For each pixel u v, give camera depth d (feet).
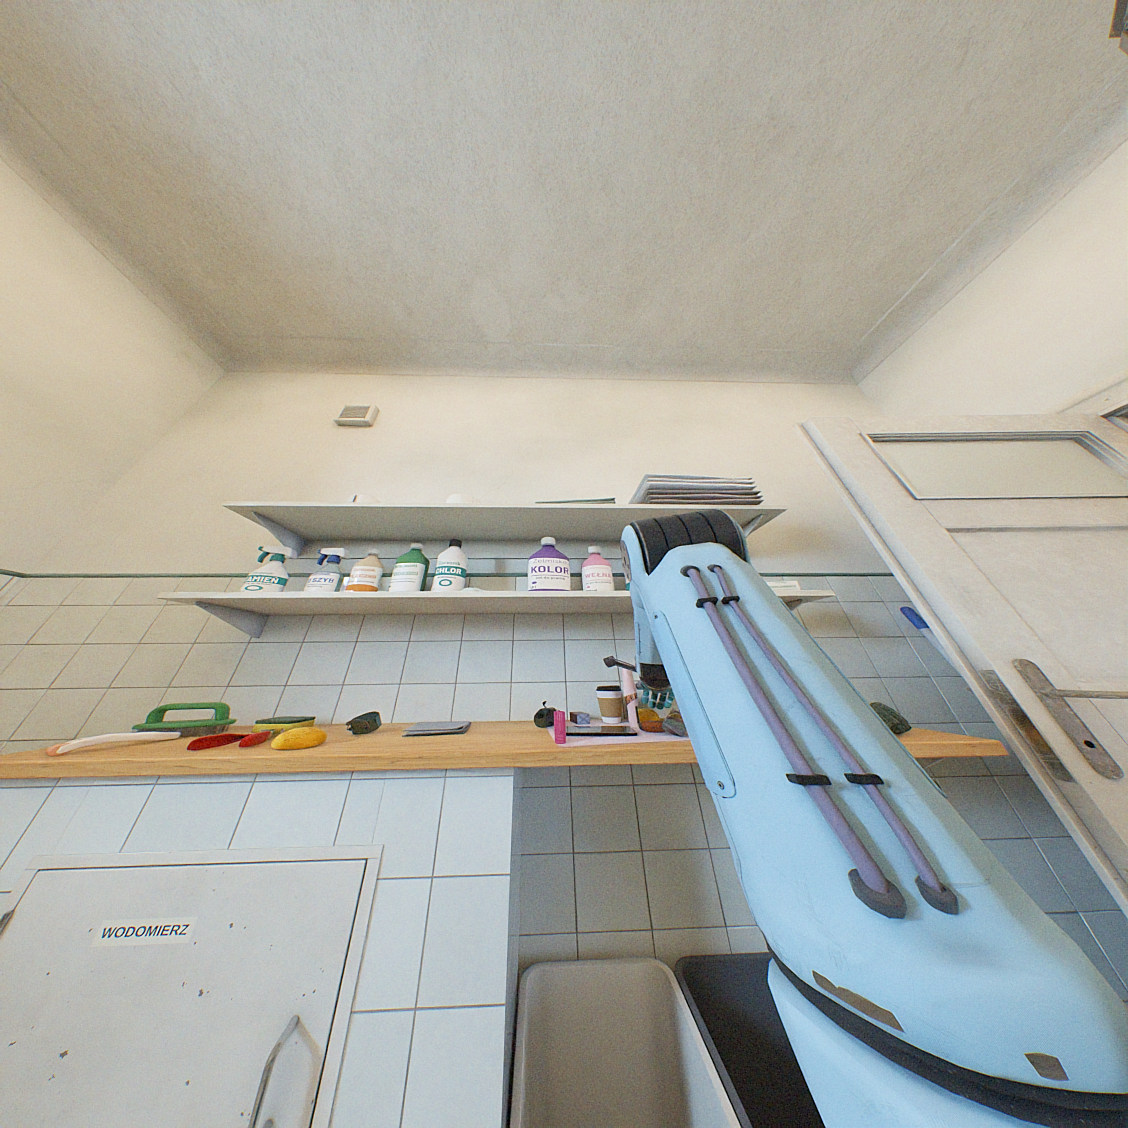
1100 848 1.375
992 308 3.633
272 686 2.488
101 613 2.755
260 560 2.661
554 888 1.934
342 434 4.144
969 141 2.961
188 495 3.519
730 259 3.795
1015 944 0.279
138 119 2.790
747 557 0.772
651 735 1.793
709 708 0.527
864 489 2.379
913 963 0.280
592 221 3.459
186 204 3.298
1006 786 2.285
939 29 2.438
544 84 2.647
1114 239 2.860
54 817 1.368
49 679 2.465
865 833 0.347
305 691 2.476
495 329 4.540
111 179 3.125
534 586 2.520
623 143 2.949
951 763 2.351
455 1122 1.010
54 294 3.131
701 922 1.877
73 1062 1.038
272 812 1.400
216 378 4.695
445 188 3.210
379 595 2.170
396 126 2.842
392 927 1.228
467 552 3.200
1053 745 1.500
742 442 4.311
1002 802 2.234
